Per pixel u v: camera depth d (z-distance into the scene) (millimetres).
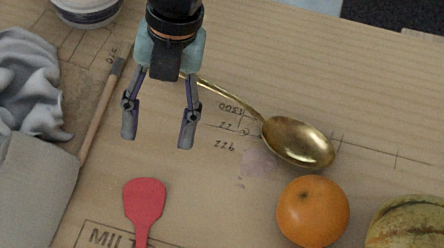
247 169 1080
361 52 1165
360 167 1085
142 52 836
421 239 943
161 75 822
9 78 1096
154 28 817
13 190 1035
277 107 1122
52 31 1169
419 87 1141
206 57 1155
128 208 1049
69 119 1108
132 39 1166
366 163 1088
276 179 1075
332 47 1167
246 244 1035
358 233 1044
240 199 1061
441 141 1105
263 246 1034
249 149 1093
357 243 1038
